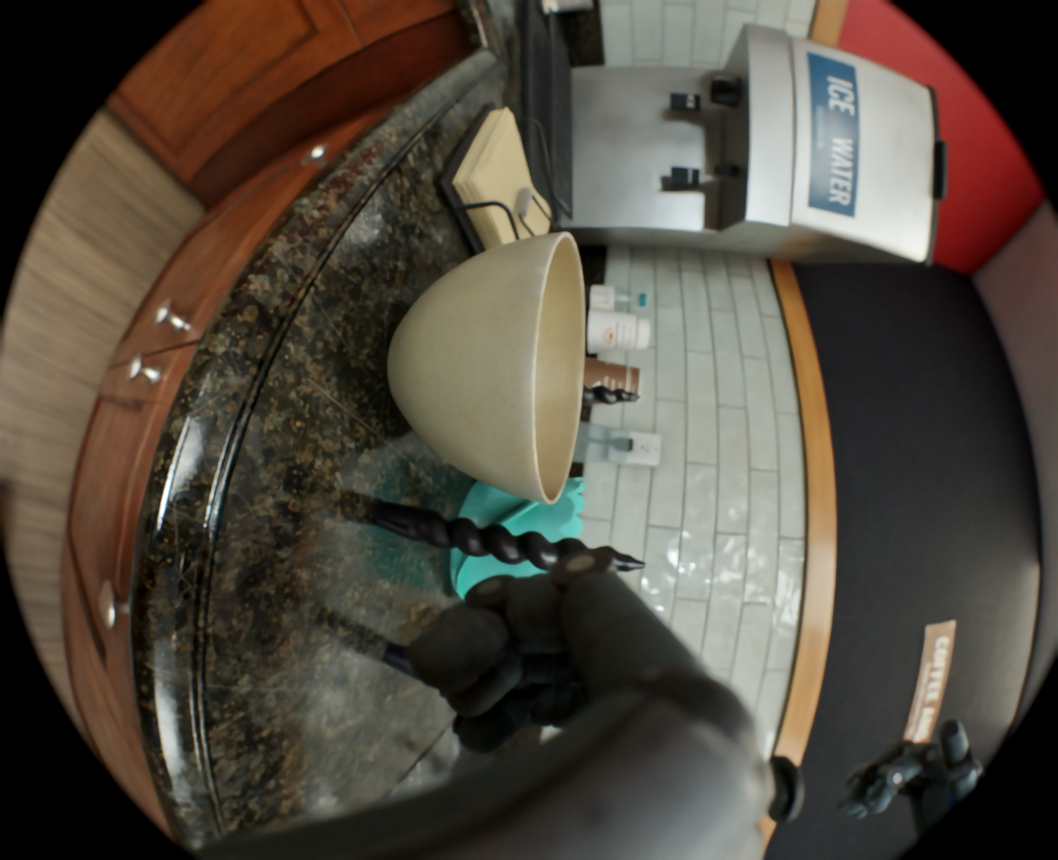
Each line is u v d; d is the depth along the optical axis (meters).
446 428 0.146
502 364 0.120
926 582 0.435
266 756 0.084
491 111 0.238
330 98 0.270
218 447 0.093
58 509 0.209
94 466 0.192
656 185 0.510
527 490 0.156
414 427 0.177
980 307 0.571
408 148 0.159
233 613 0.090
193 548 0.080
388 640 0.200
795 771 0.248
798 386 0.639
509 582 0.060
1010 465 0.417
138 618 0.055
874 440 0.573
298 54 0.189
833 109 0.246
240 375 0.100
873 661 0.419
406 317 0.165
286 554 0.122
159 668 0.055
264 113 0.262
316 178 0.118
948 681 0.320
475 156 0.215
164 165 0.299
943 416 0.533
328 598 0.147
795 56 0.218
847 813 0.064
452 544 0.179
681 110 0.417
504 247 0.140
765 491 0.596
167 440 0.075
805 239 0.421
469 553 0.171
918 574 0.448
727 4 0.284
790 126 0.289
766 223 0.382
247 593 0.099
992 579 0.357
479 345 0.123
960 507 0.454
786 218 0.367
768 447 0.622
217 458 0.092
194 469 0.083
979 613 0.345
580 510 0.434
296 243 0.113
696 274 0.802
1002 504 0.402
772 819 0.222
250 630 0.097
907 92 0.164
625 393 0.312
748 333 0.716
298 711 0.112
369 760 0.158
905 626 0.420
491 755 0.478
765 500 0.590
